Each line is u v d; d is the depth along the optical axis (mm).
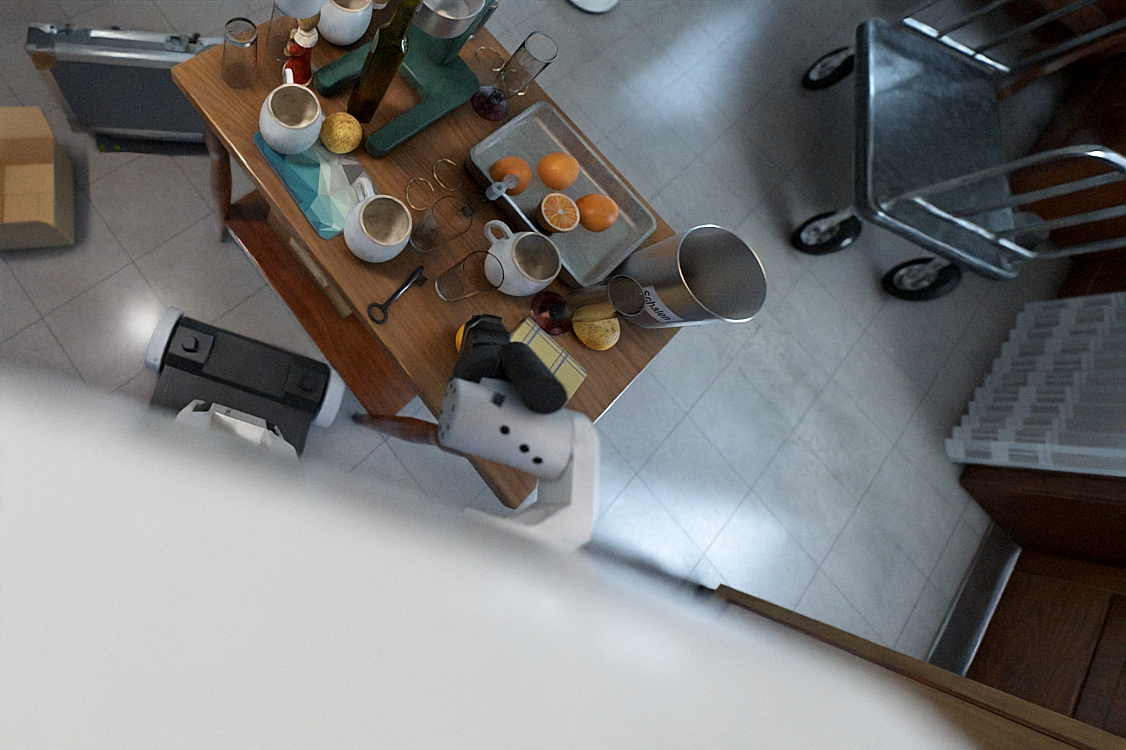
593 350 700
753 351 1689
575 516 333
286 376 1217
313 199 696
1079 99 2302
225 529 54
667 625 63
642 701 52
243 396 1207
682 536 1453
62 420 61
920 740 60
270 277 1258
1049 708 1301
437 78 762
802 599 1454
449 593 56
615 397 683
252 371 1207
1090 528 1444
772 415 1625
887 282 1849
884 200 1591
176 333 1185
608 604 63
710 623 70
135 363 1350
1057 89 2446
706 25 2162
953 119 1784
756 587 1443
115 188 1493
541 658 53
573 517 333
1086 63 2473
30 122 1277
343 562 55
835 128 2096
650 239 775
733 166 1934
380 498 100
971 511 1638
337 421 1391
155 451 61
